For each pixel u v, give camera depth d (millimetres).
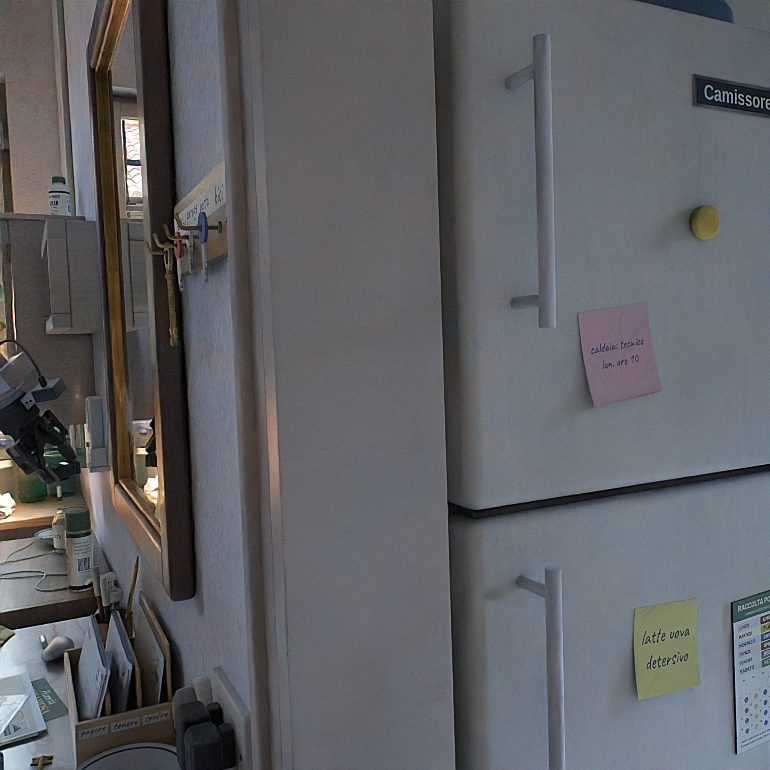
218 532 700
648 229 615
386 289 508
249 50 483
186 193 738
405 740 529
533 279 564
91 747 879
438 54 550
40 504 2377
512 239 553
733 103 651
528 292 562
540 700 583
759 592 697
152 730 911
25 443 1304
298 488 485
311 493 489
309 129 478
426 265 521
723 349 661
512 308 556
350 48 489
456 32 530
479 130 536
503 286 551
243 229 512
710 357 654
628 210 604
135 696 921
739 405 674
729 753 687
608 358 598
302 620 490
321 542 494
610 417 604
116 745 892
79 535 1479
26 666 1188
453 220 545
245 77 494
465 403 548
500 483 557
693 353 644
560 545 586
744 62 658
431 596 534
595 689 609
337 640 502
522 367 562
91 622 1060
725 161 653
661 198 620
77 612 1446
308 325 483
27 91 2469
